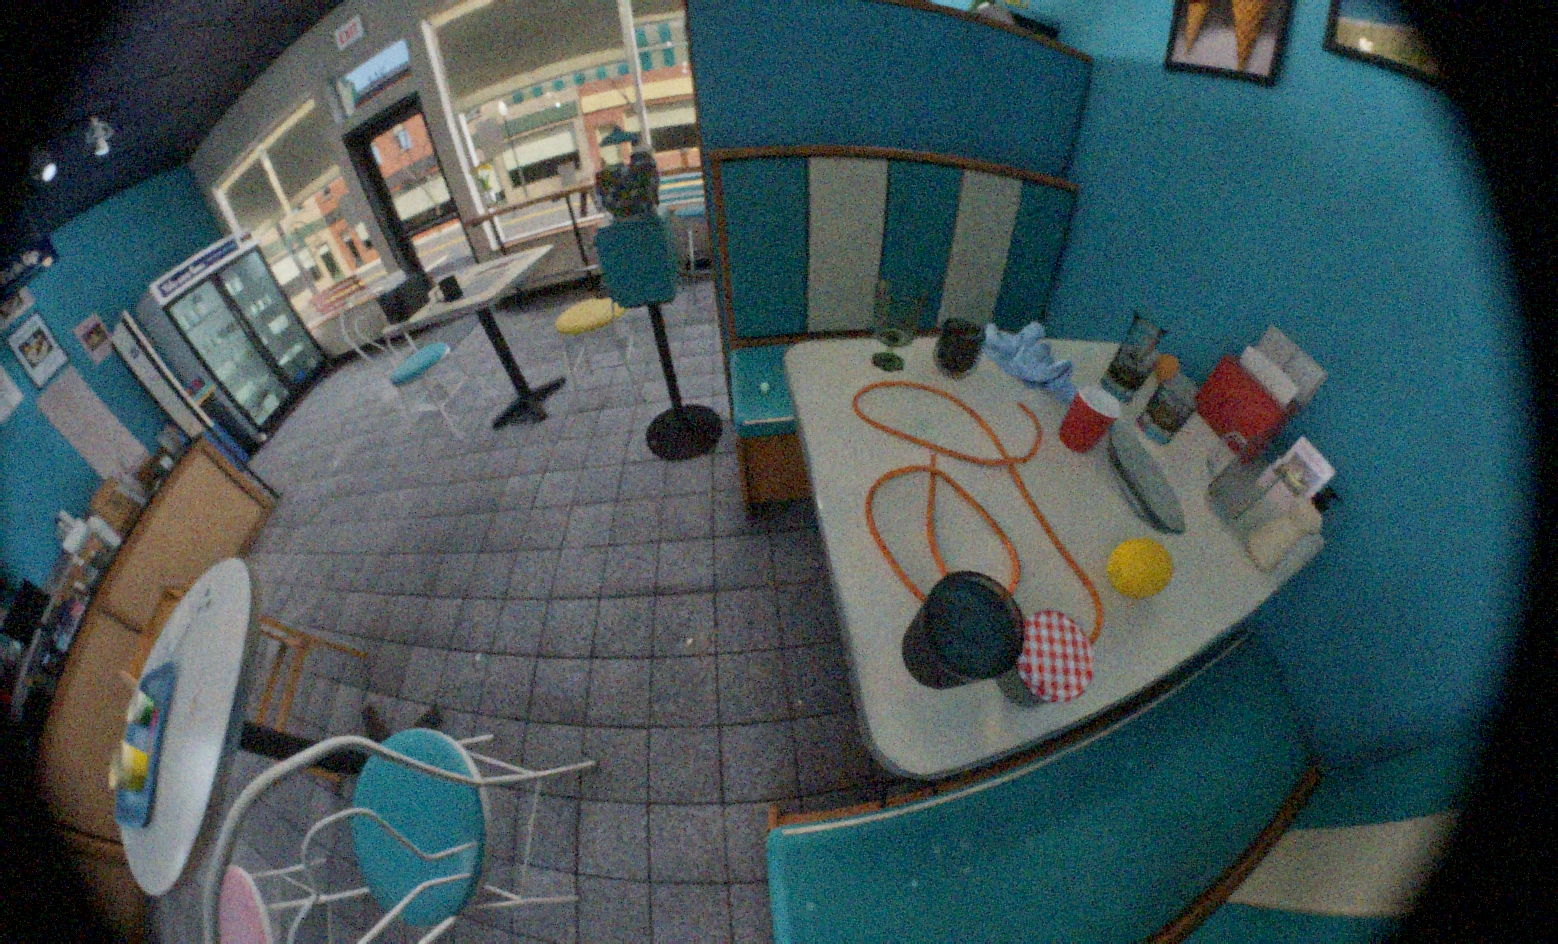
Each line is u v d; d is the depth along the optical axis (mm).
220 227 1362
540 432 1739
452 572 1210
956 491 451
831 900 322
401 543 1303
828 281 1088
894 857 352
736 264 1034
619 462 1561
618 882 604
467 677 946
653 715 904
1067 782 367
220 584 348
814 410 571
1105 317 894
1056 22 591
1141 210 648
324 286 2422
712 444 1586
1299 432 337
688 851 667
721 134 839
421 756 446
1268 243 323
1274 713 281
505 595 1153
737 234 973
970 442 509
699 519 1344
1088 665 236
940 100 759
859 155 832
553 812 710
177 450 854
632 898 579
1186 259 558
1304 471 292
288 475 1713
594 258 2947
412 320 1154
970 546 397
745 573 1192
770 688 947
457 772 444
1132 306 779
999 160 876
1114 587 322
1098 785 349
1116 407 427
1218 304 501
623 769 803
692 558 1238
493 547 1288
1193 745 327
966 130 818
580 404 1868
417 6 1050
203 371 1352
